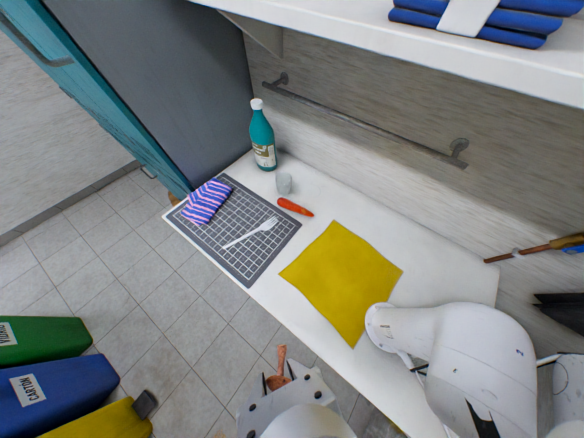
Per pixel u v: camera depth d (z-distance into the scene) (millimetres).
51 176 1495
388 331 390
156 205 1727
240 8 272
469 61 177
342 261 568
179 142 555
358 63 414
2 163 1272
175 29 408
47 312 1256
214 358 1148
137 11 350
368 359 444
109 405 930
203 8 427
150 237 1559
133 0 339
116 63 365
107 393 1020
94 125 1534
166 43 408
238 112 670
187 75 475
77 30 309
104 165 1735
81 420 798
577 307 437
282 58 507
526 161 363
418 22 197
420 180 530
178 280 1384
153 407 1001
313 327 476
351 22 209
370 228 631
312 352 1175
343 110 517
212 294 1339
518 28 166
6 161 1280
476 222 519
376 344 451
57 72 561
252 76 626
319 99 537
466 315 240
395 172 561
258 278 536
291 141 749
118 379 1073
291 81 550
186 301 1311
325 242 599
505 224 475
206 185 678
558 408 183
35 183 1446
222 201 654
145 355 1148
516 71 165
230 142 719
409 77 378
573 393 177
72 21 301
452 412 193
